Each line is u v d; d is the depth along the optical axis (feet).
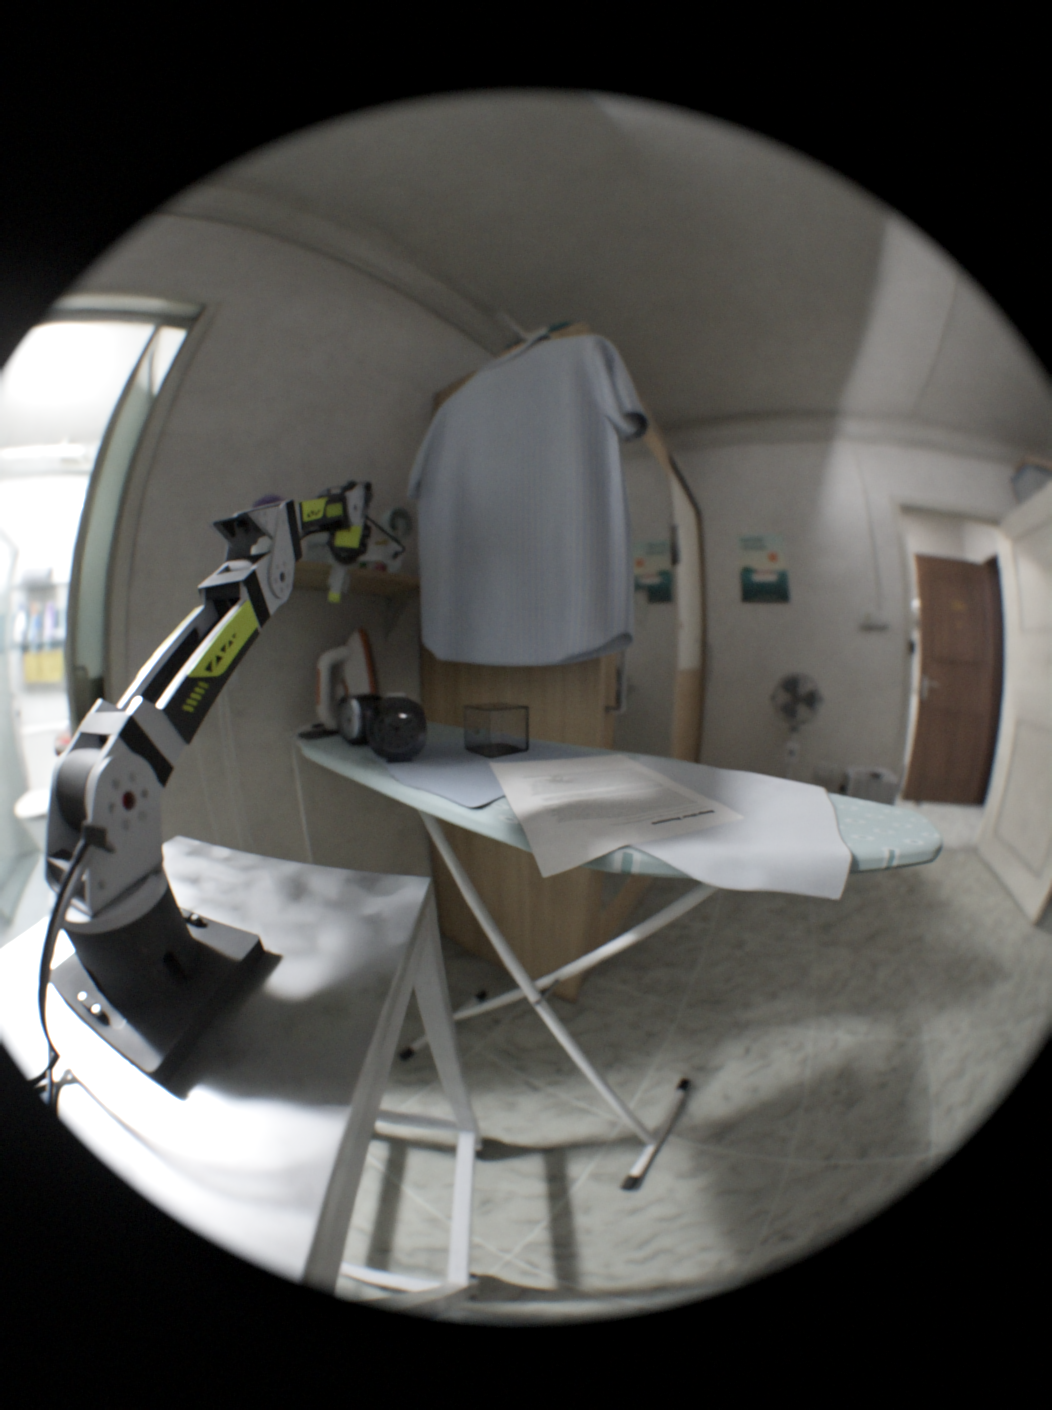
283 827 2.587
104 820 0.346
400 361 2.822
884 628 4.615
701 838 0.959
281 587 1.025
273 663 2.480
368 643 2.763
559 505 1.816
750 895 4.485
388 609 3.322
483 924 1.860
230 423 1.736
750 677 6.347
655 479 3.713
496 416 1.998
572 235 1.879
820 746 5.601
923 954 2.091
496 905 3.422
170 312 0.819
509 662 2.152
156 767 0.517
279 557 0.985
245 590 0.844
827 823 0.929
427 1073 2.071
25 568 2.109
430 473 2.432
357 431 2.692
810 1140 0.820
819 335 2.410
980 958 1.383
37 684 2.905
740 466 5.761
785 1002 2.427
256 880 0.907
